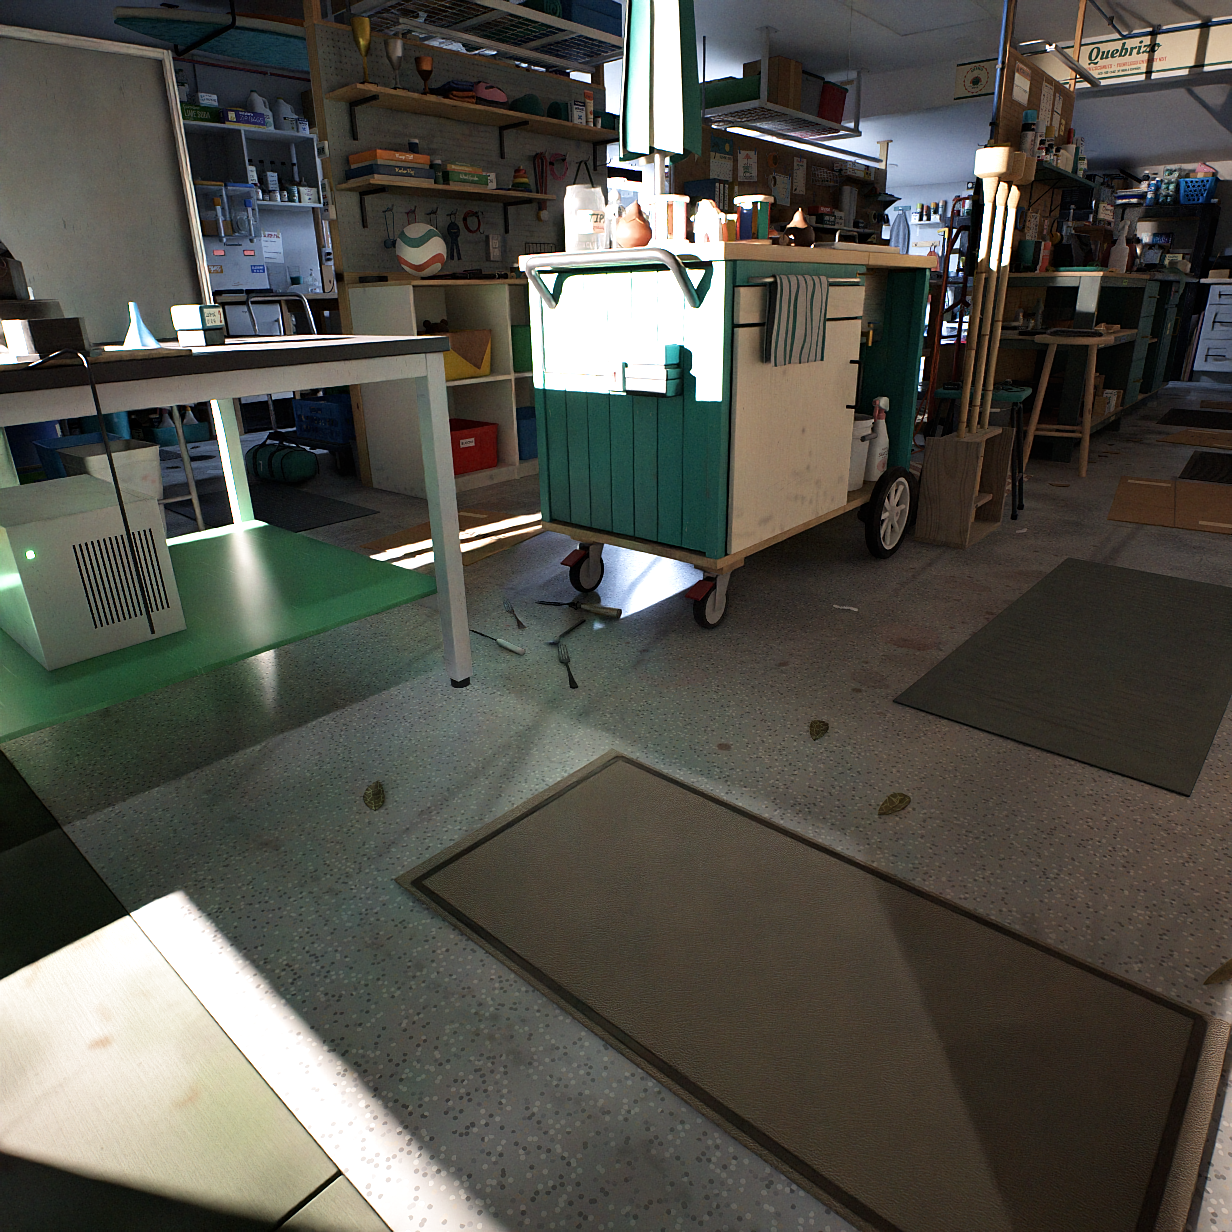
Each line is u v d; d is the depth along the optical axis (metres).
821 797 1.391
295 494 3.675
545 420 2.159
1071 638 1.976
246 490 2.311
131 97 1.916
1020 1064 0.888
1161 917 1.097
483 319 3.705
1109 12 4.709
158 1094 0.881
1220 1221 0.724
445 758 1.539
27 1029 0.963
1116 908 1.117
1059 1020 0.940
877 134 7.164
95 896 1.189
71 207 1.881
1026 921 1.101
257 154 5.653
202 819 1.369
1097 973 1.004
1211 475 3.663
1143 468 3.842
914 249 9.217
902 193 9.115
